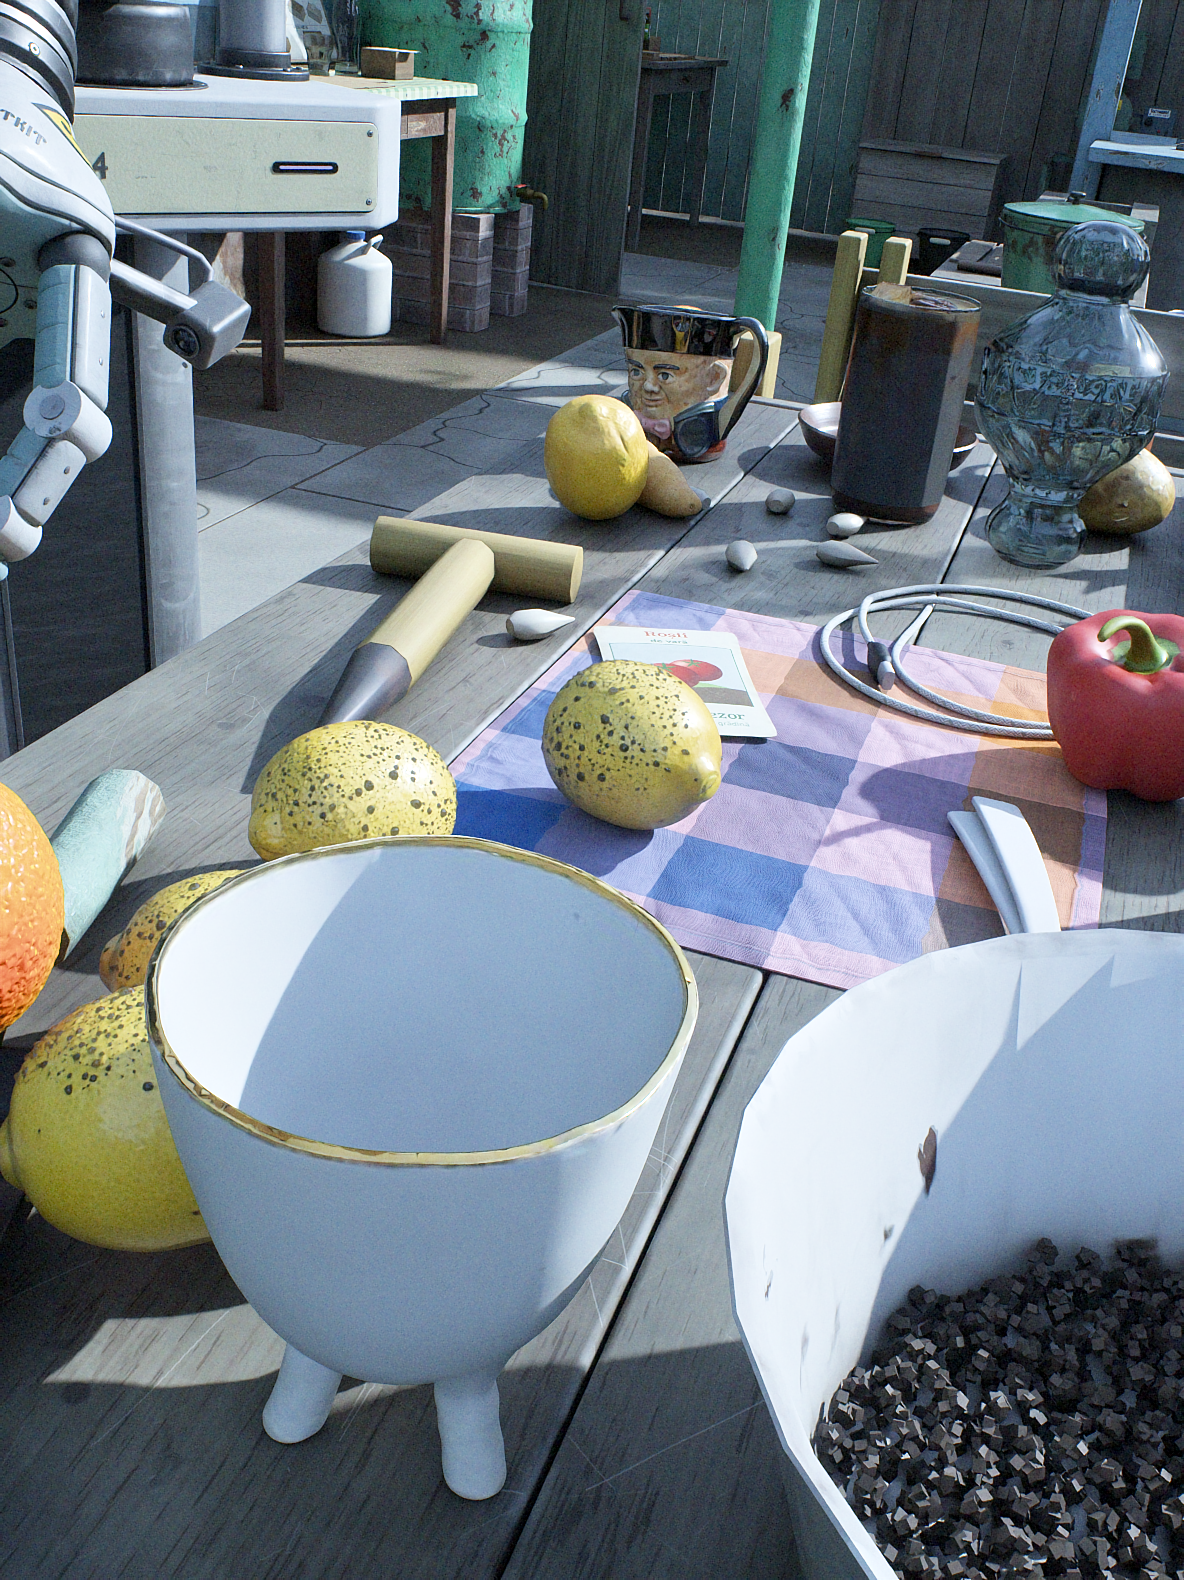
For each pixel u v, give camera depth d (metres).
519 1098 0.337
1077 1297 0.375
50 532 1.317
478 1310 0.266
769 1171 0.297
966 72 6.989
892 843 0.591
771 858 0.572
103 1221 0.324
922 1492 0.310
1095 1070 0.374
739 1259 0.264
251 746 0.617
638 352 1.023
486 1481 0.319
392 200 1.148
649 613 0.786
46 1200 0.327
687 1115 0.438
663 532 0.909
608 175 5.408
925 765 0.655
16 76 0.420
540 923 0.326
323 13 4.419
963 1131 0.365
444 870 0.329
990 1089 0.366
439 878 0.330
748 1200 0.279
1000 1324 0.357
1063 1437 0.326
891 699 0.705
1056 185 7.066
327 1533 0.311
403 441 3.678
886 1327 0.361
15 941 0.370
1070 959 0.365
